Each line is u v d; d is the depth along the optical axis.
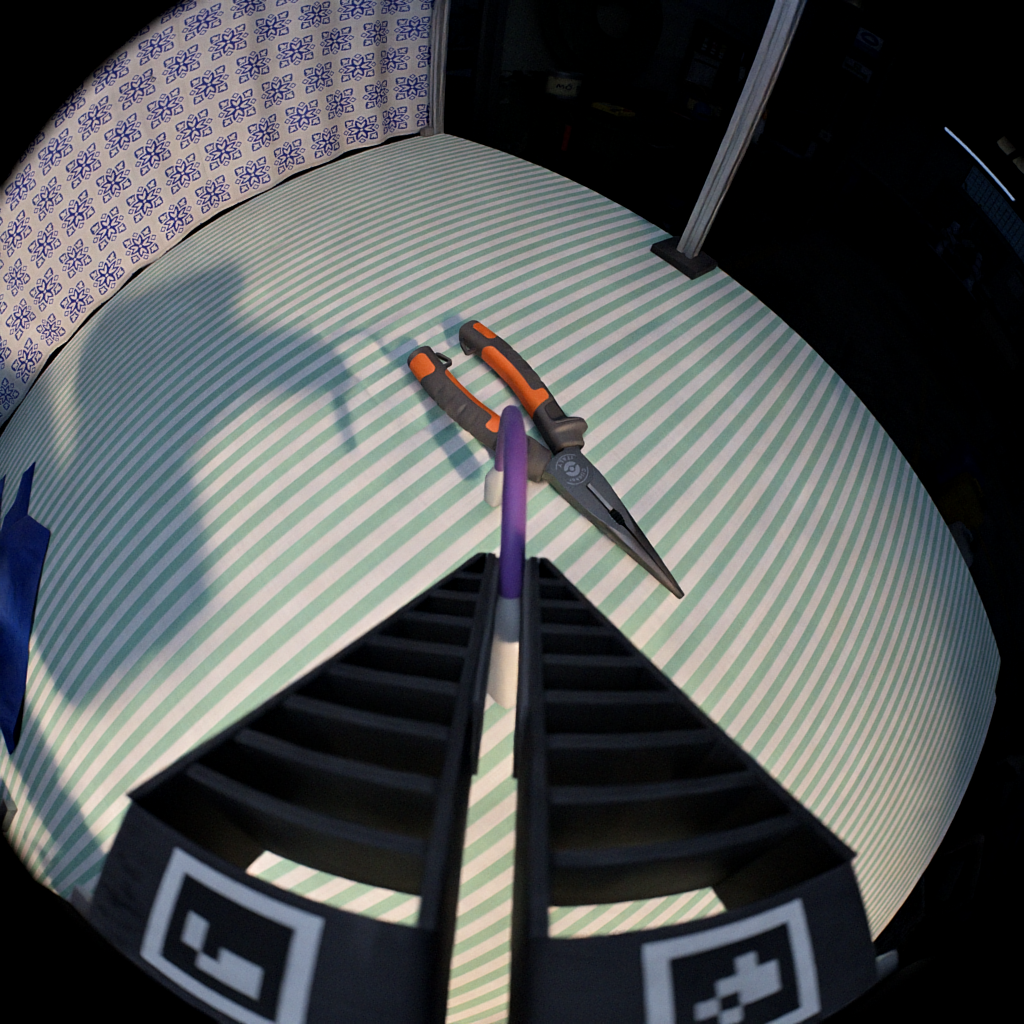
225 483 0.236
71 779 0.113
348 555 0.230
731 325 0.348
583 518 0.254
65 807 0.092
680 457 0.280
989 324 1.406
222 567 0.216
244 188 0.374
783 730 0.213
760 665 0.229
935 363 2.215
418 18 0.255
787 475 0.287
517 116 0.956
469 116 0.937
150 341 0.278
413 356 0.260
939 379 2.110
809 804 0.190
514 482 0.093
